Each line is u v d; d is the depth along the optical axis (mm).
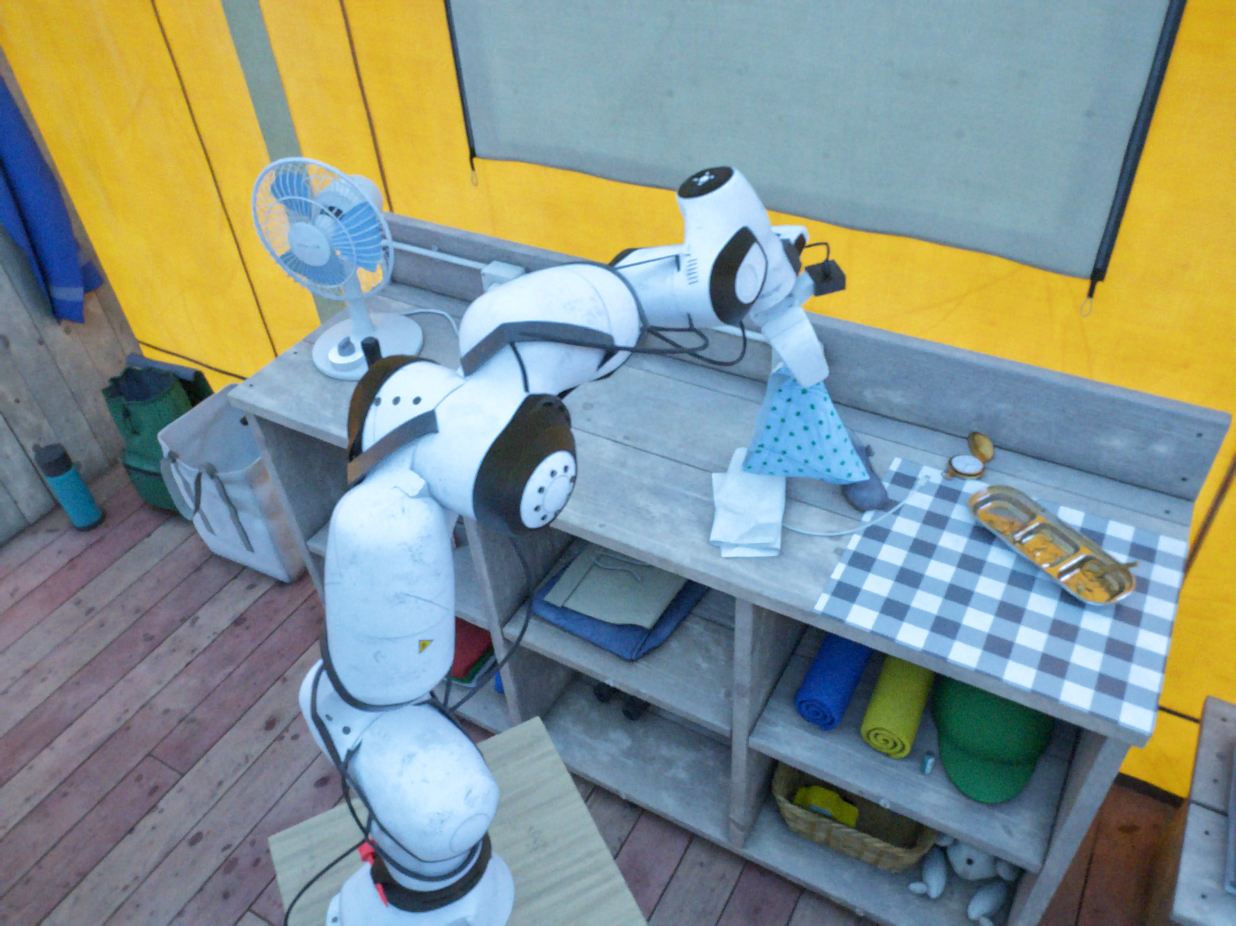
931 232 1462
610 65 1567
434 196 1967
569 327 816
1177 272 1323
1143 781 1953
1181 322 1361
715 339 1680
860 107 1401
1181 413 1333
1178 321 1362
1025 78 1265
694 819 1904
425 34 1729
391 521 763
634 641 1728
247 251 2414
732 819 1794
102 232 2708
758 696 1580
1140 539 1356
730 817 1795
